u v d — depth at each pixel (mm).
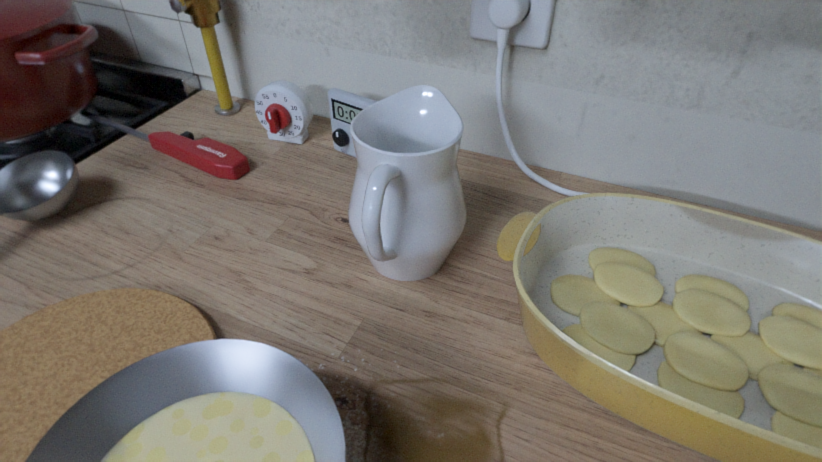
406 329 435
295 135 647
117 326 423
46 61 577
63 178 562
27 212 502
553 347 376
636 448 358
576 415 376
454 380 398
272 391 335
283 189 585
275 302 458
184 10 608
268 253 506
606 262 470
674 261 486
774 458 317
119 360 398
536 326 383
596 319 421
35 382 384
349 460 351
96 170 613
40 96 615
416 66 610
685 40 480
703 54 481
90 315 432
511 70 565
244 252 507
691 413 324
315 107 710
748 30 456
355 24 610
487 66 574
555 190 575
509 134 570
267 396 337
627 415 365
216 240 520
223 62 731
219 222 541
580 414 377
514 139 614
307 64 673
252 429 321
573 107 561
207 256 502
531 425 371
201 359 335
